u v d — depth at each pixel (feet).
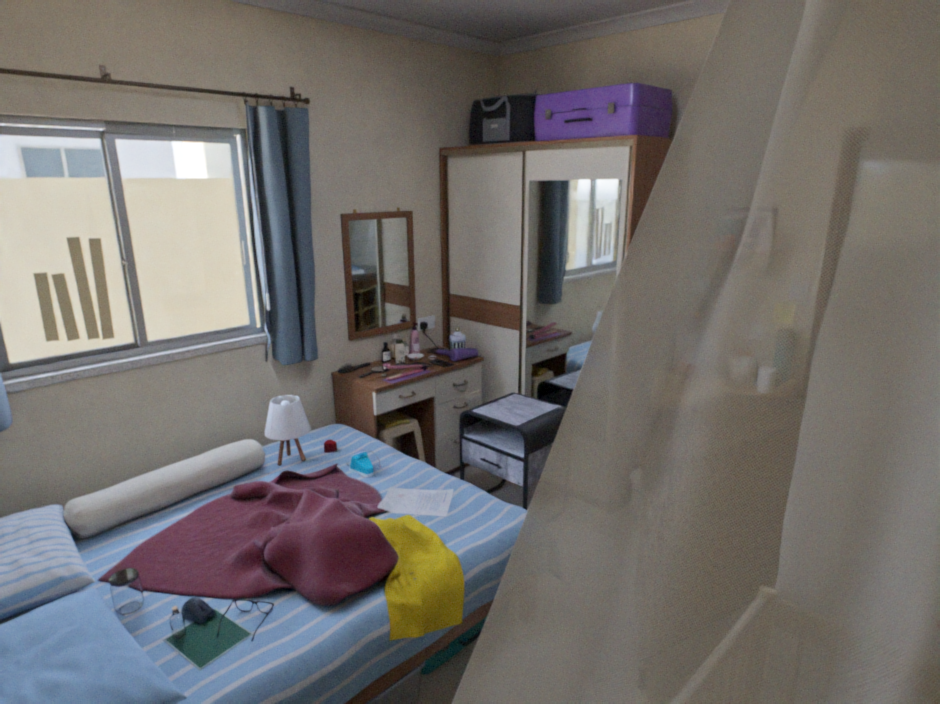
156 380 9.457
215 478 8.868
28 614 5.815
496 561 7.462
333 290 11.429
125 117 8.463
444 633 6.988
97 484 9.142
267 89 9.798
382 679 6.511
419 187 12.408
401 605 6.474
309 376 11.424
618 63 11.391
